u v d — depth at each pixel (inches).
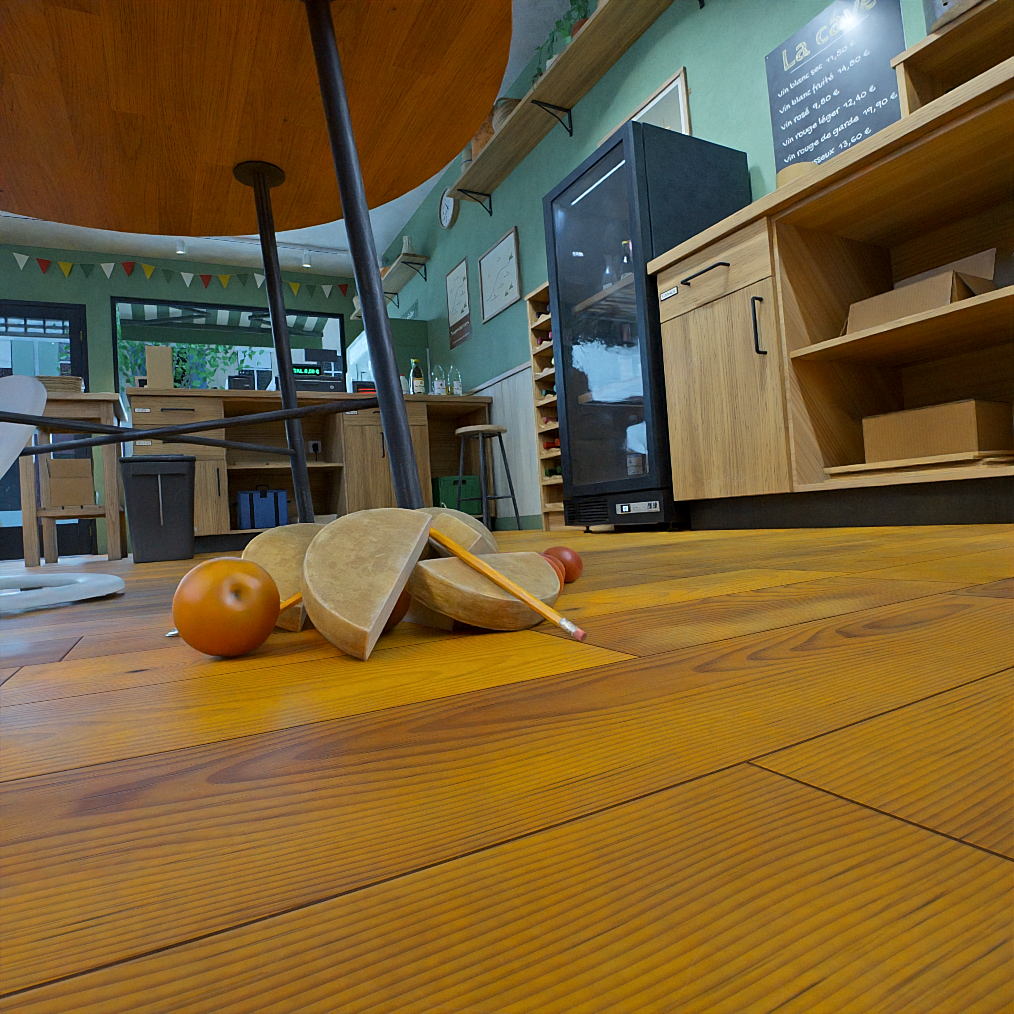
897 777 7.29
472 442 182.55
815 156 85.85
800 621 17.10
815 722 9.33
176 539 105.14
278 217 51.17
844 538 48.27
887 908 4.97
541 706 11.14
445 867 6.10
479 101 38.53
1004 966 4.22
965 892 5.07
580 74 124.56
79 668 17.21
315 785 8.30
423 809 7.40
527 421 158.10
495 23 32.32
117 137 39.15
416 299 222.29
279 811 7.57
